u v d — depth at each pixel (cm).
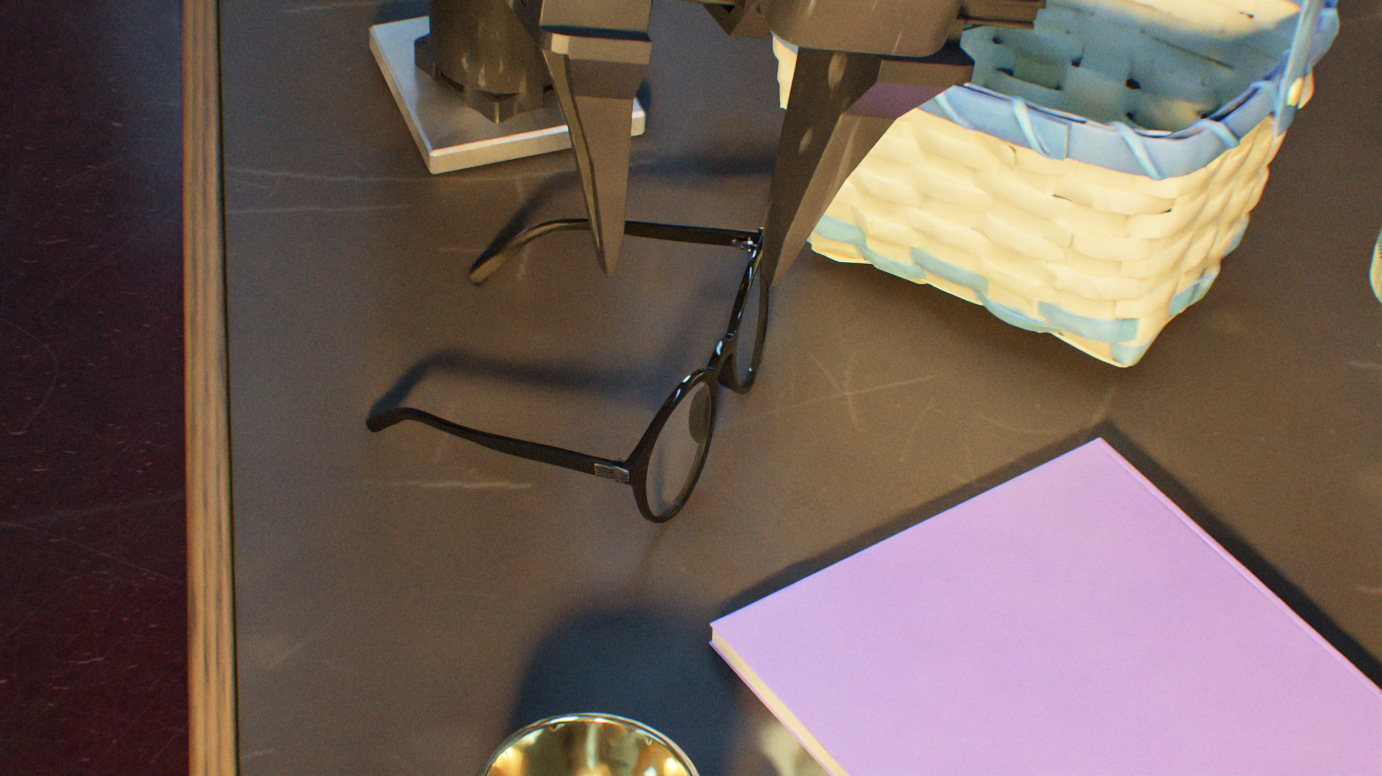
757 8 80.0
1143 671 101.2
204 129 122.3
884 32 73.0
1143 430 111.4
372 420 109.2
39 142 269.2
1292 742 99.1
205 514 106.2
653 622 103.3
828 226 114.9
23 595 228.8
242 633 102.2
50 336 250.3
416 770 98.1
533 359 112.9
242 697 100.1
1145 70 117.8
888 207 112.2
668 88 125.6
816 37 72.8
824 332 114.7
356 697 100.3
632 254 117.6
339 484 107.7
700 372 105.5
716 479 108.6
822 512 107.6
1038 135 104.9
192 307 114.3
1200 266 112.4
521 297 115.5
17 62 277.7
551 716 100.1
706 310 115.4
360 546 105.5
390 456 108.8
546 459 104.3
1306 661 101.8
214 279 115.5
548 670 101.5
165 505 236.4
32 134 270.0
